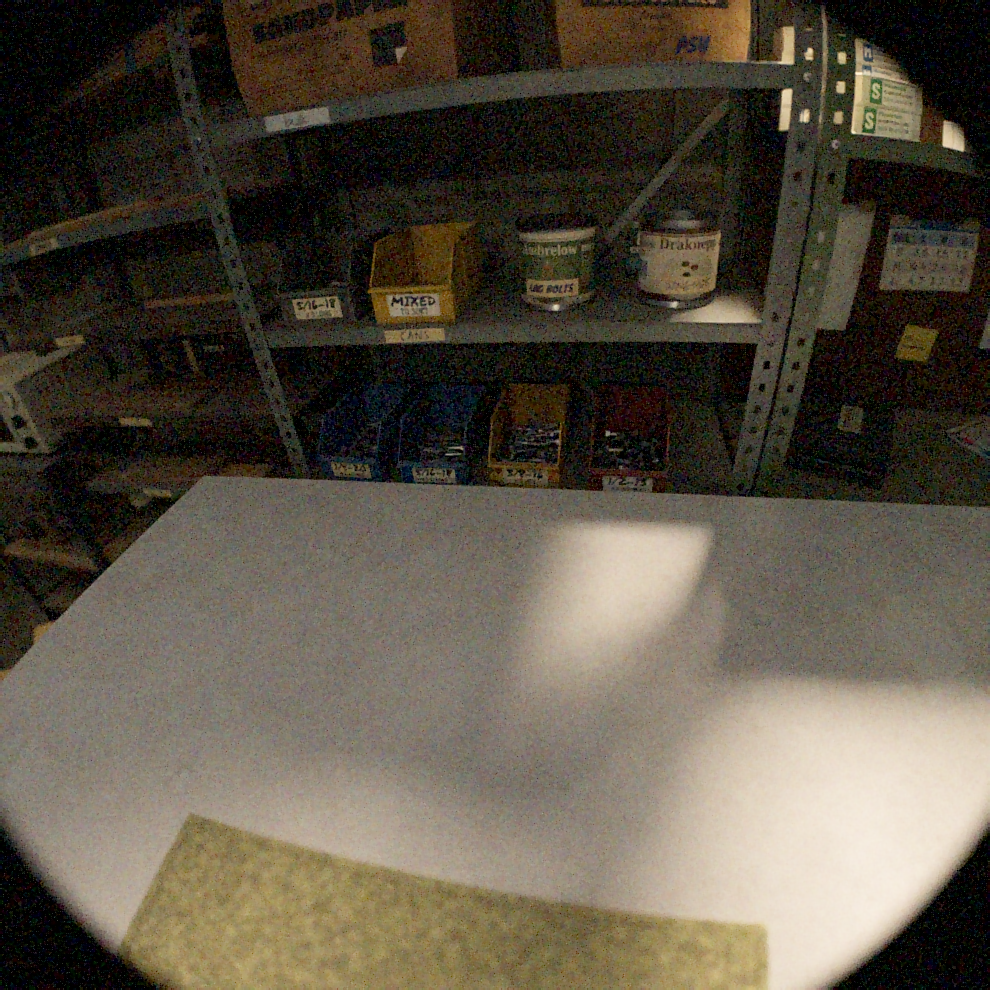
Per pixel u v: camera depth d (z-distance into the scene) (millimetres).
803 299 701
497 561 782
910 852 401
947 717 502
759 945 365
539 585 734
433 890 430
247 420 1185
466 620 693
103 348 1602
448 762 534
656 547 777
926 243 956
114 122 1154
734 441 1114
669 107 954
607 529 821
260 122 707
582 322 796
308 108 686
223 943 393
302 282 964
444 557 800
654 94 942
